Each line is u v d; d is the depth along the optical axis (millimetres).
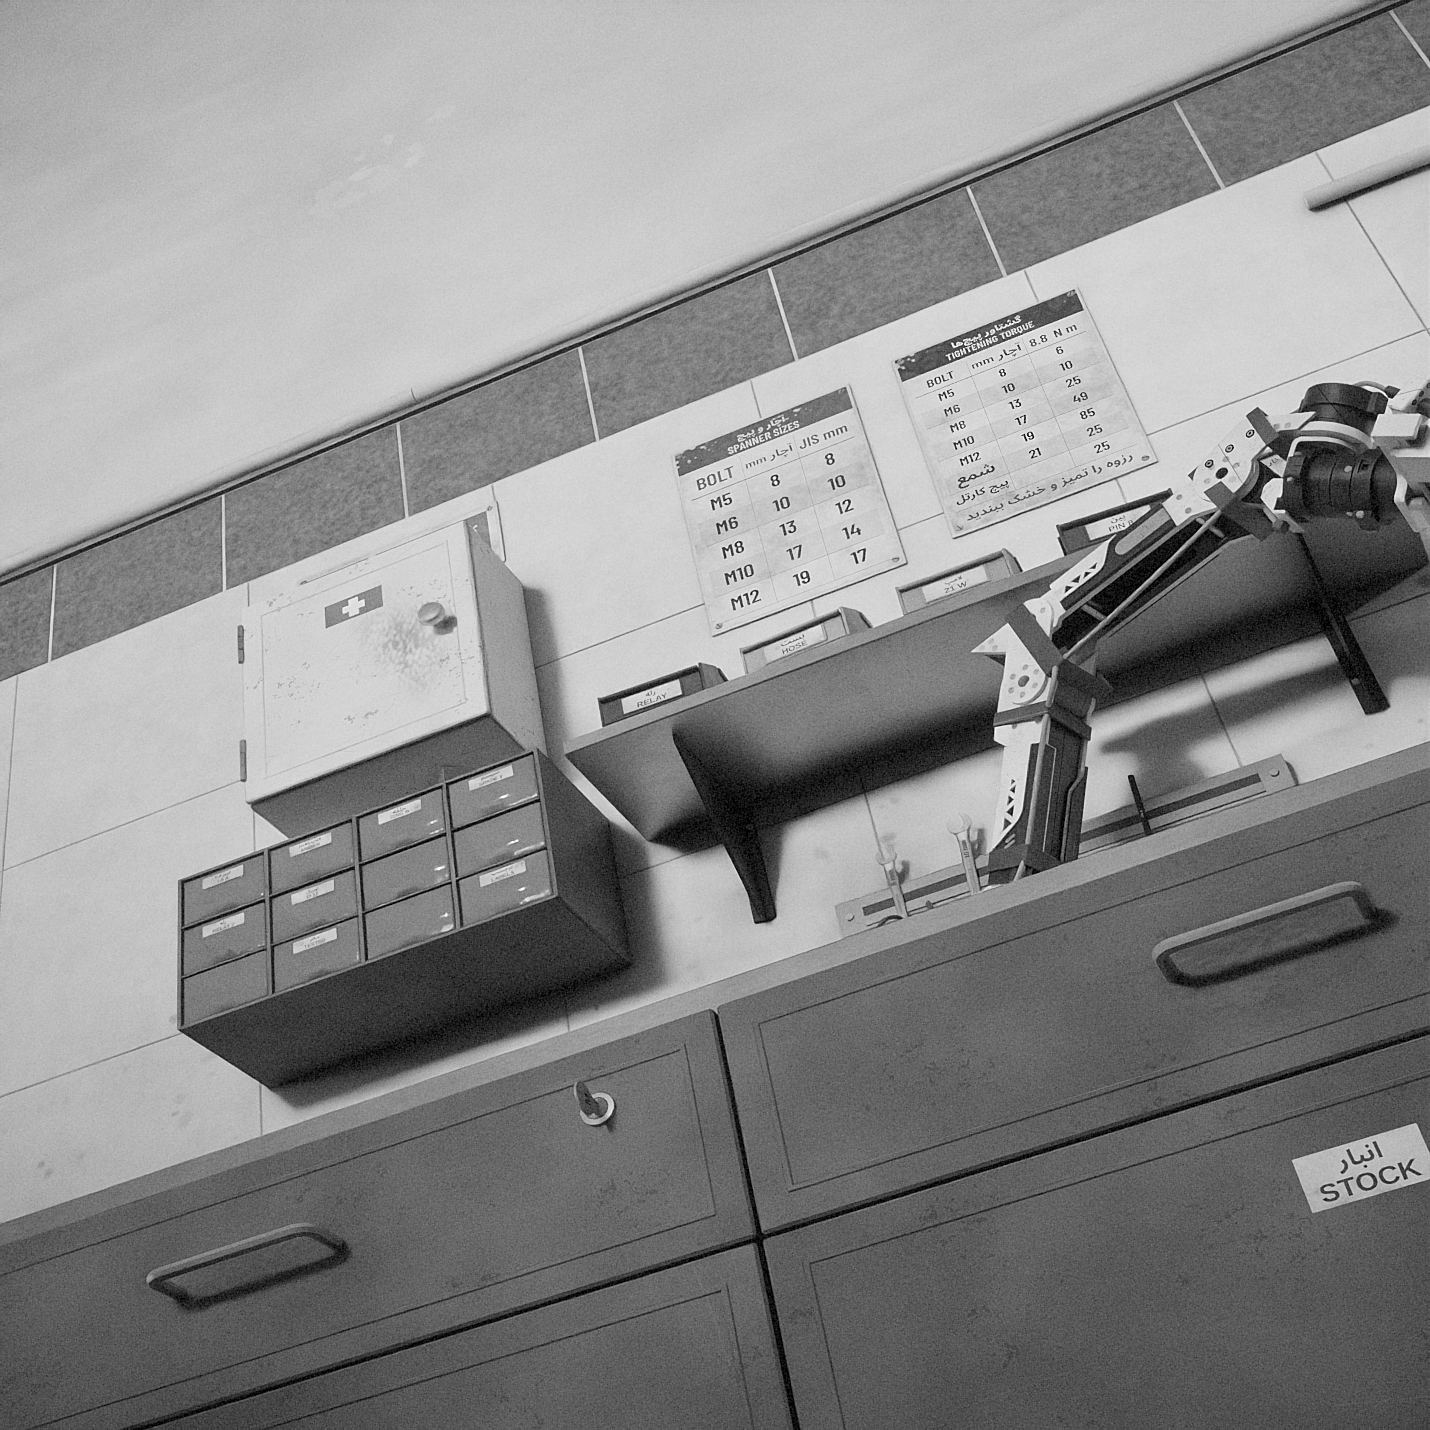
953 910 1394
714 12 2970
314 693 2243
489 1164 1408
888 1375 1212
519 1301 1338
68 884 2414
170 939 2298
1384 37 2384
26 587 2787
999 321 2353
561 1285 1333
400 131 3112
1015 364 2303
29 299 3248
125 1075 2207
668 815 2083
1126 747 1957
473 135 3028
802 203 2639
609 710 1998
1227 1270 1171
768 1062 1369
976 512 2198
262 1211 1459
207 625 2591
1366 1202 1163
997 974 1341
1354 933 1262
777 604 2232
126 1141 2153
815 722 1998
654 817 2082
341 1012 2023
